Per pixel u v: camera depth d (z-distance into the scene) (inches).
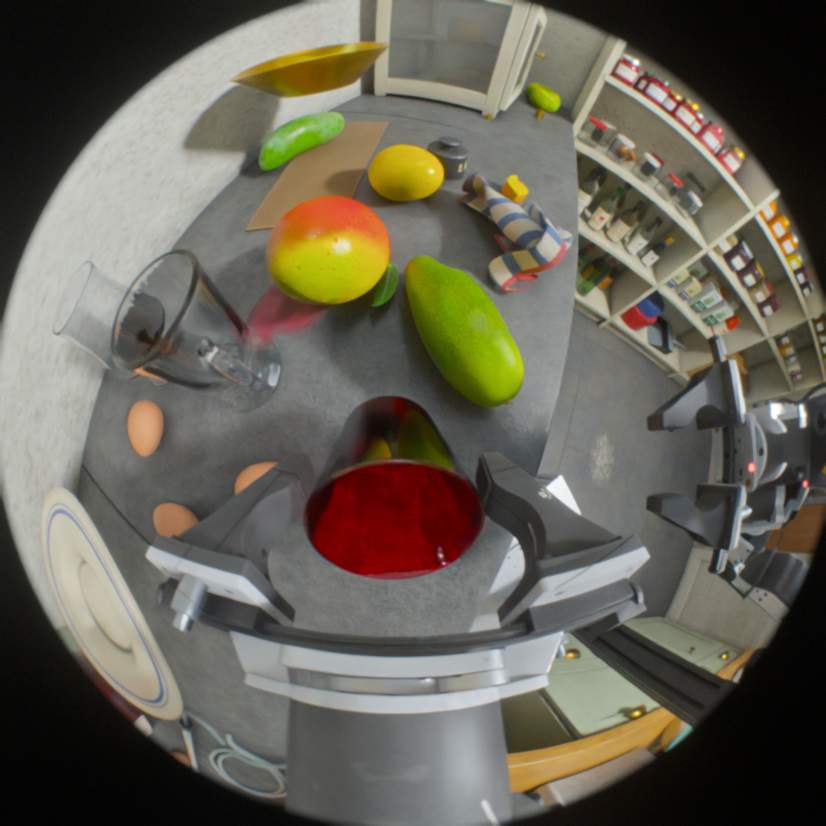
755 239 14.34
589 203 31.97
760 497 4.32
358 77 6.17
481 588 8.38
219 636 6.91
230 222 10.23
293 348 9.32
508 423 9.48
